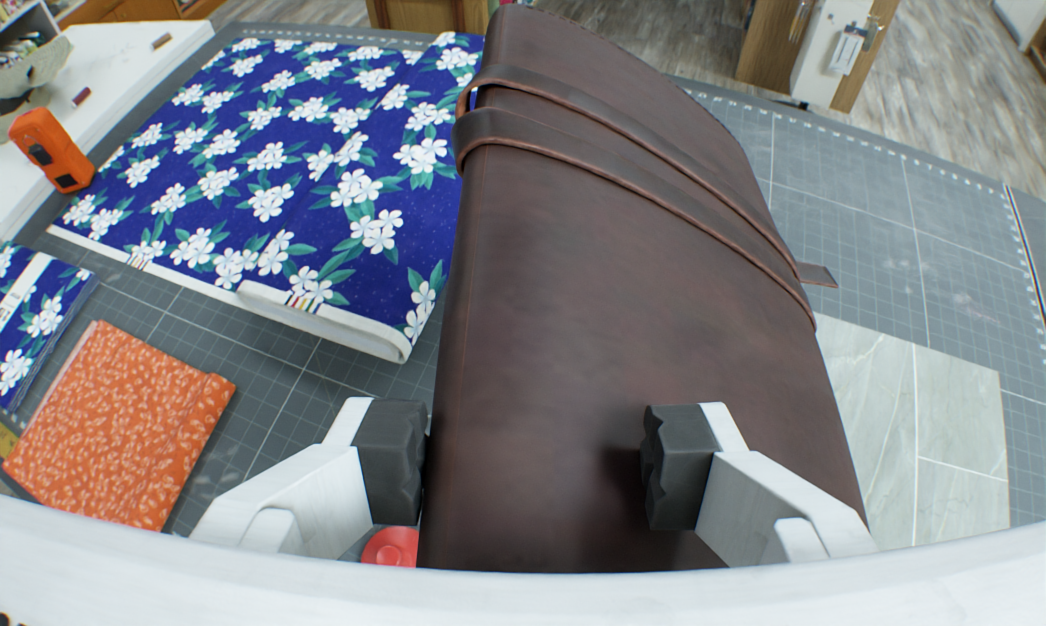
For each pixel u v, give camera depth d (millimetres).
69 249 664
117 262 645
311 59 888
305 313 536
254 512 66
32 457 483
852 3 1557
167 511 457
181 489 473
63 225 692
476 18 2137
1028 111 2422
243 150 754
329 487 80
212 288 613
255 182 713
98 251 657
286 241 585
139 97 877
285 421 522
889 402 513
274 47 926
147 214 691
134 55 923
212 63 915
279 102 818
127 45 957
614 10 2744
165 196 710
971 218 666
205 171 734
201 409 503
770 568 51
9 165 754
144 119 831
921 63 2601
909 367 535
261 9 2965
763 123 766
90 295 616
